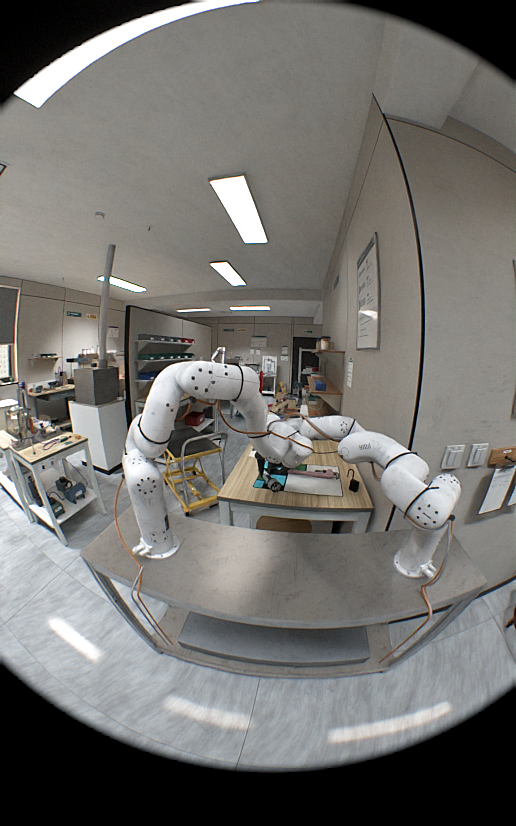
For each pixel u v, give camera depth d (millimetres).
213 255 2835
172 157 962
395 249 722
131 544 517
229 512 911
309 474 1094
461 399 583
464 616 565
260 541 622
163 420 499
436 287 553
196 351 4461
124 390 2599
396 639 612
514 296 494
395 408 775
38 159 425
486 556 624
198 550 556
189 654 515
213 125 734
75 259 2180
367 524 882
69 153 552
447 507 345
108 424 2290
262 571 499
